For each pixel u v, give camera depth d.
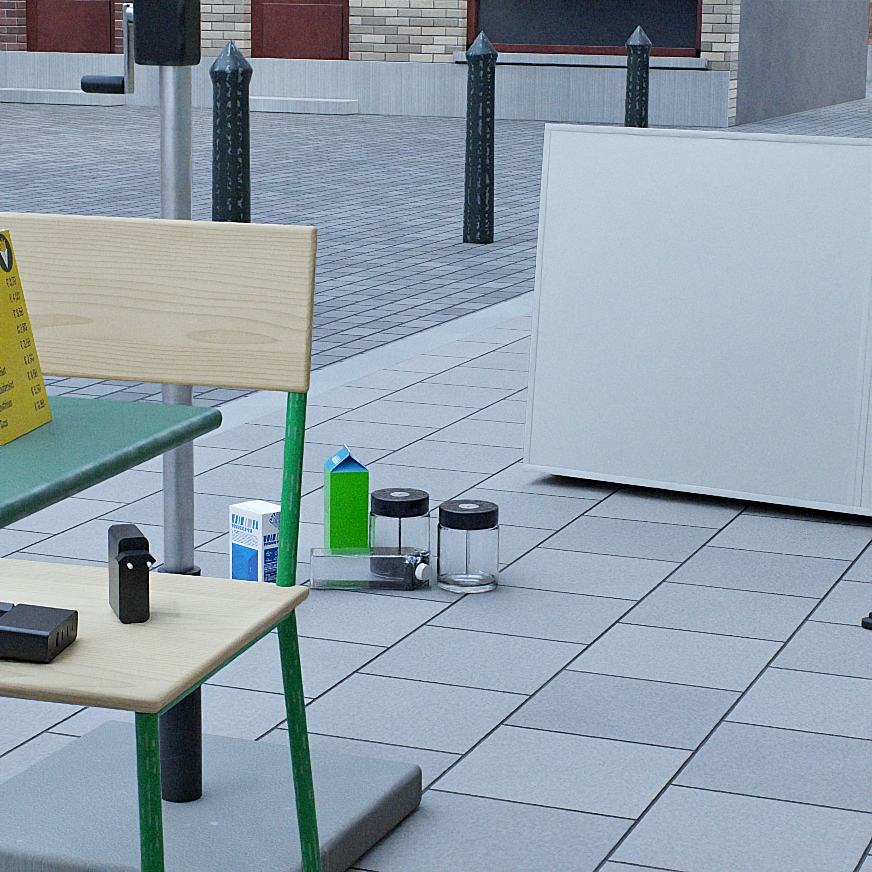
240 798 2.857
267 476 5.014
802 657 3.709
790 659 3.697
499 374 6.387
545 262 4.912
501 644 3.756
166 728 2.824
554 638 3.796
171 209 2.701
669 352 4.782
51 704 3.408
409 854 2.840
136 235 2.330
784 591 4.117
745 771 3.162
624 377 4.838
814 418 4.632
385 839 2.889
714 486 4.753
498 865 2.809
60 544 4.379
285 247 2.286
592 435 4.886
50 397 1.831
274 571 3.949
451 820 2.958
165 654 2.063
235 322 2.304
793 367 4.647
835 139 4.565
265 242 2.291
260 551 3.924
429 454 5.277
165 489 2.775
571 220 4.874
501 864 2.812
